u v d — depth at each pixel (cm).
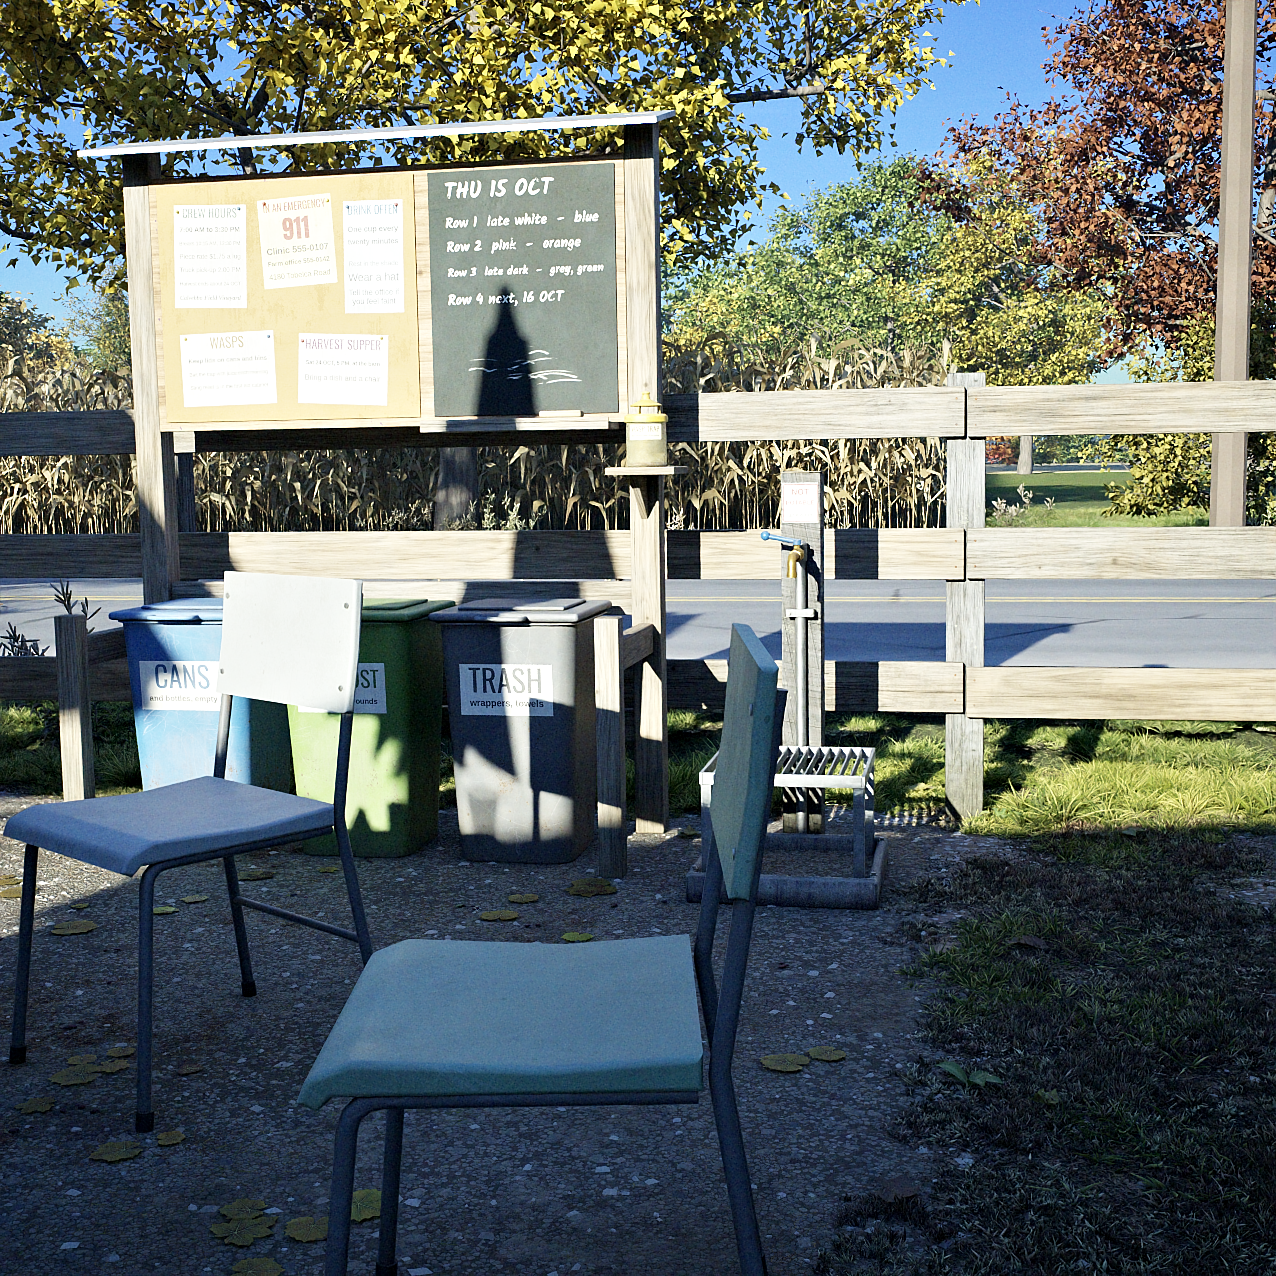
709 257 2268.2
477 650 404.4
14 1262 208.3
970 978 311.9
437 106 1425.0
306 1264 206.6
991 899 369.4
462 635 404.6
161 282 452.6
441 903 374.8
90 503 2186.7
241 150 1705.7
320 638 279.6
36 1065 276.6
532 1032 165.0
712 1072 156.2
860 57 1950.2
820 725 409.3
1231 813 444.0
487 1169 233.5
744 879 153.4
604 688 390.1
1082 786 464.8
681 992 174.2
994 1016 291.7
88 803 279.1
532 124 411.1
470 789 410.6
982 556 441.4
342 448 475.6
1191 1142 234.6
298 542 481.6
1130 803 458.2
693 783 477.7
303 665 282.6
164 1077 270.7
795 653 406.5
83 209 1716.4
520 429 423.5
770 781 153.4
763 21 2327.2
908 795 480.4
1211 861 396.4
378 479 2067.7
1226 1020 288.7
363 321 441.8
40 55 1739.4
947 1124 245.0
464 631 404.3
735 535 454.7
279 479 2093.0
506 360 434.8
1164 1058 271.2
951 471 443.2
